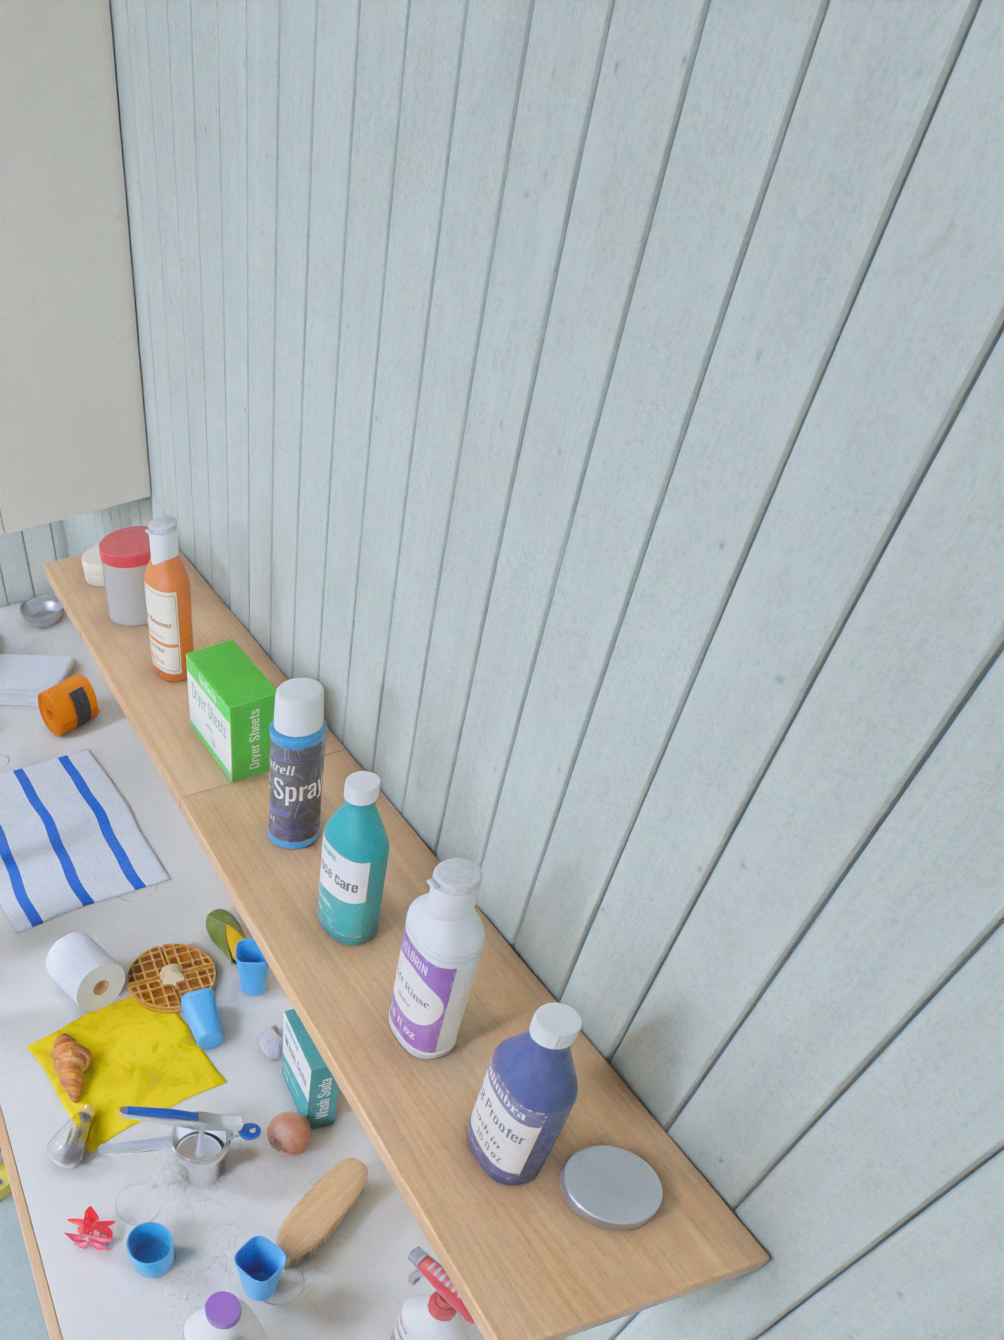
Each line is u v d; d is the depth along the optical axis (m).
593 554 0.697
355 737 1.196
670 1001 0.768
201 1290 1.342
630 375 0.615
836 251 0.472
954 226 0.421
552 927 0.899
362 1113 0.876
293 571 1.221
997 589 0.449
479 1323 0.751
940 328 0.438
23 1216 1.455
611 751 0.744
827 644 0.542
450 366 0.789
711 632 0.619
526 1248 0.771
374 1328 1.276
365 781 0.871
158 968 1.723
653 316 0.585
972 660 0.469
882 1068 0.593
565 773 0.808
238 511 1.341
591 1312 0.732
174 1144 1.442
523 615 0.797
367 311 0.881
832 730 0.554
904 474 0.473
